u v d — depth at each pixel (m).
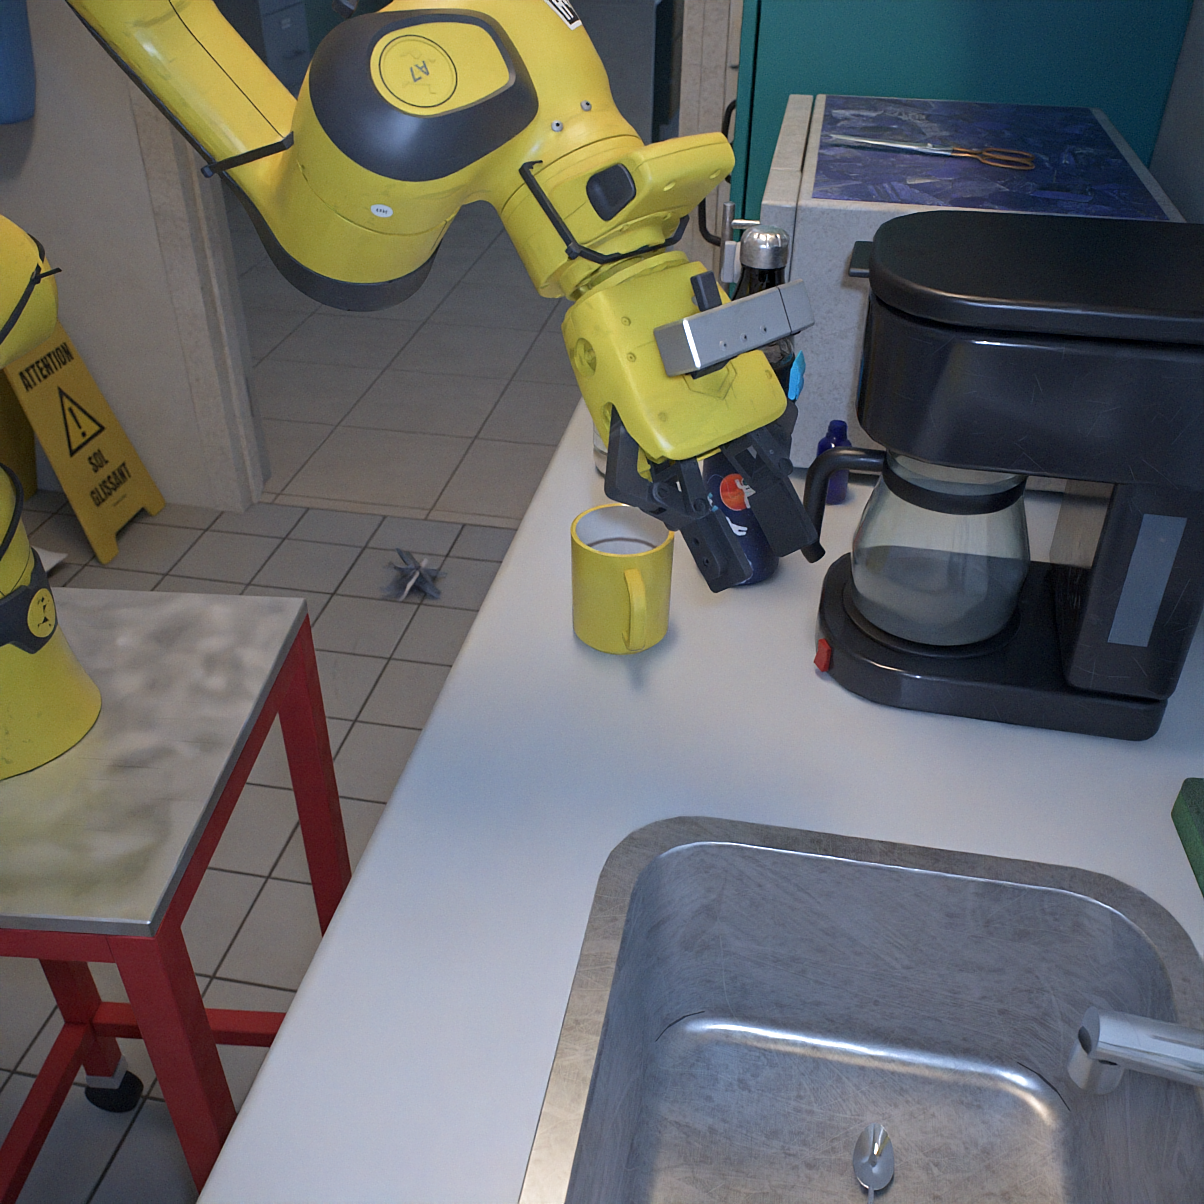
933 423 0.731
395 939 0.686
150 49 0.624
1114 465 0.715
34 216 2.526
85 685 0.937
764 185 1.485
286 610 1.069
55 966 1.375
